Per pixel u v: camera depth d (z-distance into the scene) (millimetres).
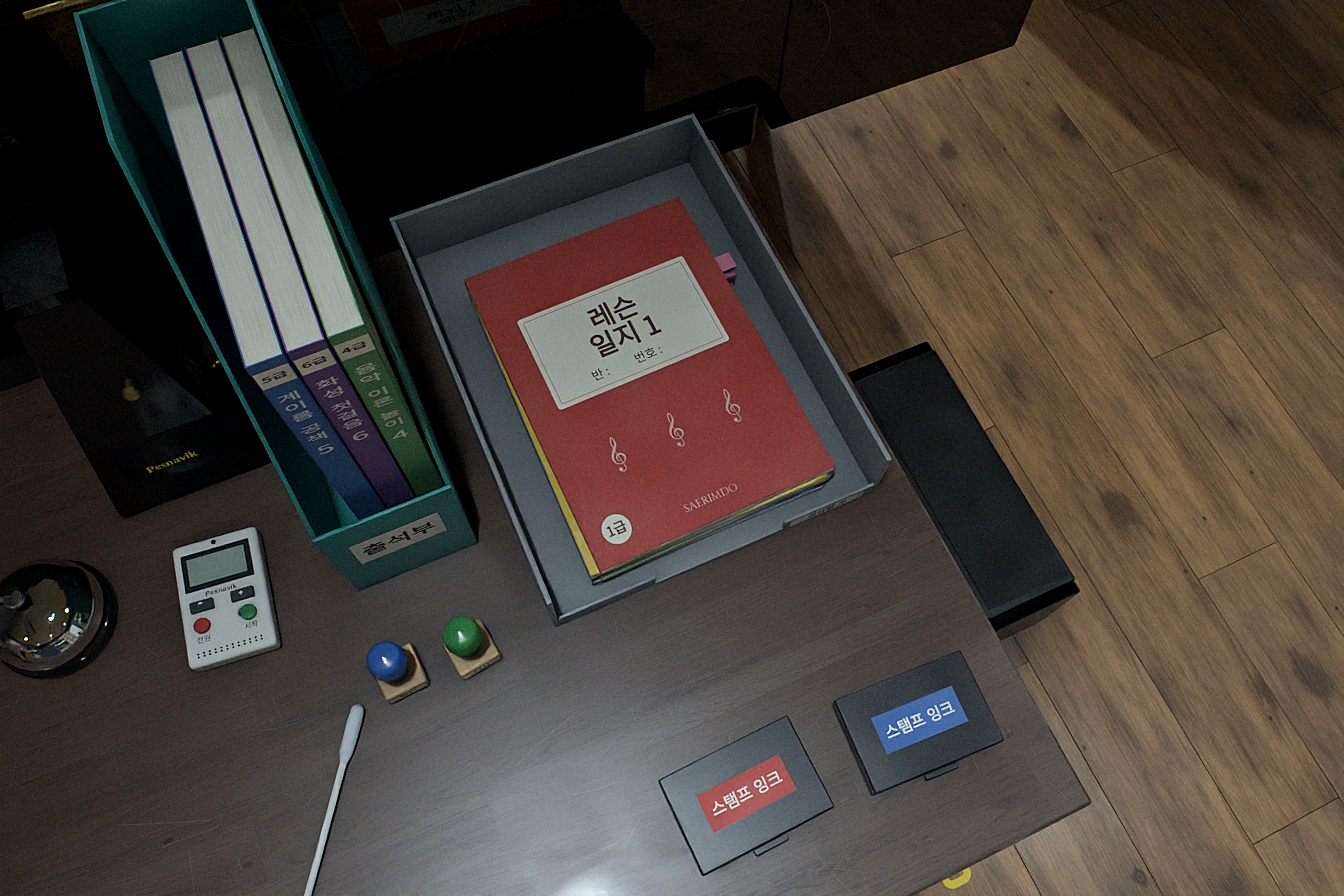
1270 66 1931
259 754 704
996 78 1907
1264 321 1710
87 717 712
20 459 786
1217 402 1650
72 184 753
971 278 1735
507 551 763
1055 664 1481
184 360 715
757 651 737
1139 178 1822
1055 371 1668
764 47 943
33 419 800
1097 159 1837
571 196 872
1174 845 1385
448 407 809
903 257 1749
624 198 884
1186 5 1989
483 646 719
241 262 526
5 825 683
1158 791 1413
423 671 714
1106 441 1620
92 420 681
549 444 758
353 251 597
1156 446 1618
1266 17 1980
